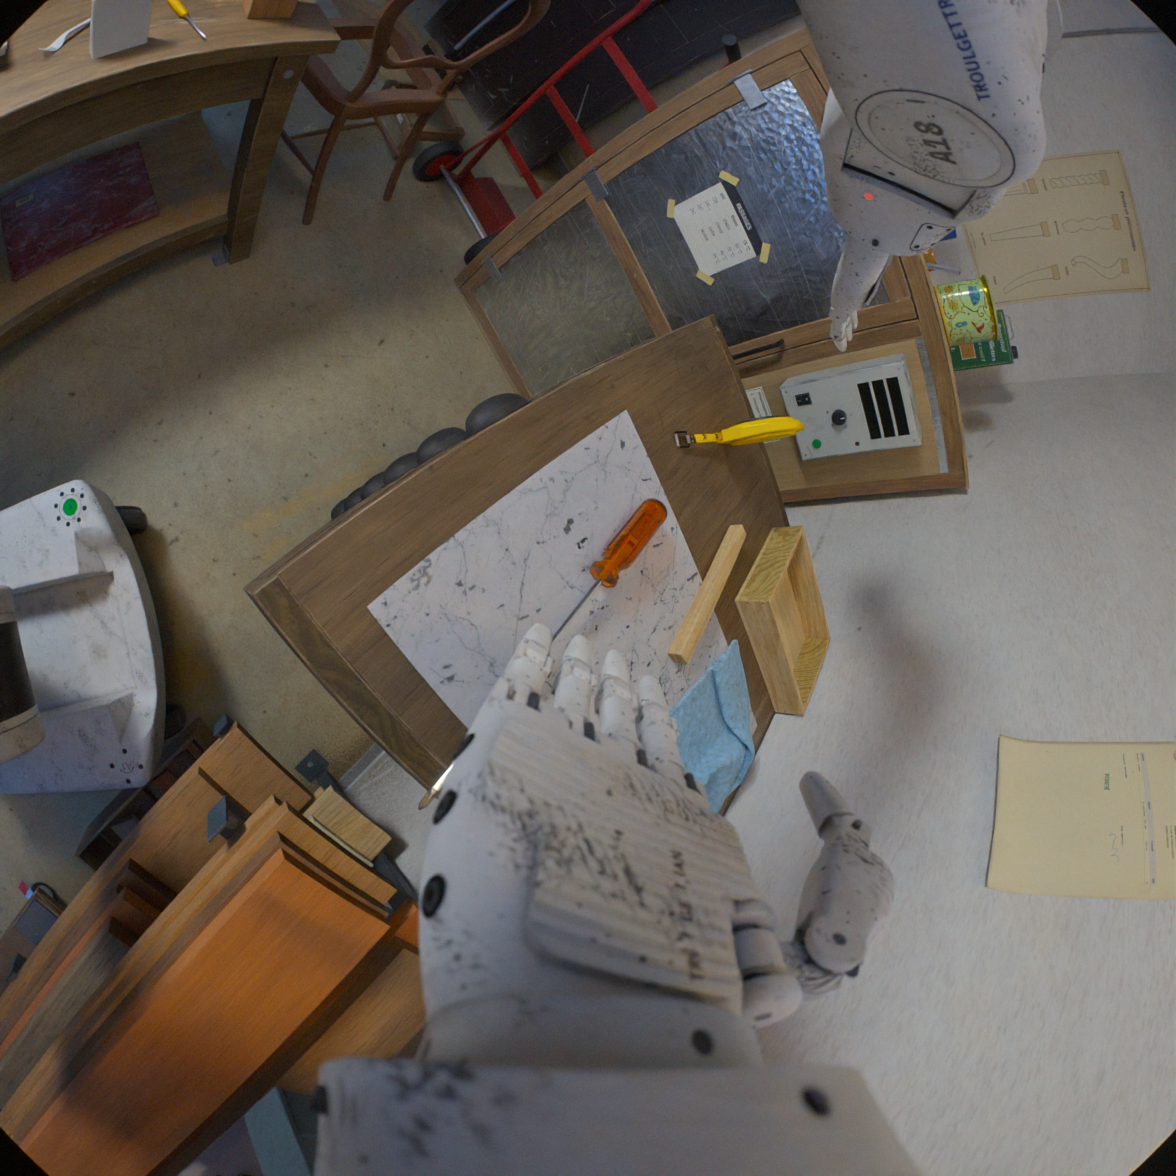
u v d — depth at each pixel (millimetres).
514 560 329
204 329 797
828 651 725
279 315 937
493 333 1376
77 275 439
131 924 308
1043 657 462
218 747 534
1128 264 557
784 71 463
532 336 1304
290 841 327
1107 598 439
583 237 981
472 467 306
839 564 896
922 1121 151
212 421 851
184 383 785
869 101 82
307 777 1022
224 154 690
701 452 513
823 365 871
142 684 553
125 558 534
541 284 1152
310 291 987
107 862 375
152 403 732
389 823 866
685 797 118
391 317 1173
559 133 1267
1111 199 466
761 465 632
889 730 542
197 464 835
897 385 730
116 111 187
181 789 465
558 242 1027
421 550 281
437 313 1281
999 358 876
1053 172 560
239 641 924
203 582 860
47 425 535
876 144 108
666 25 804
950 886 334
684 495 486
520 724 101
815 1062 258
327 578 238
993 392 1150
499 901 59
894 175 137
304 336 997
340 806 657
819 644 719
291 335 970
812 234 694
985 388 1202
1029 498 707
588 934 57
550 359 1328
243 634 932
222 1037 204
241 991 233
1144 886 173
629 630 417
